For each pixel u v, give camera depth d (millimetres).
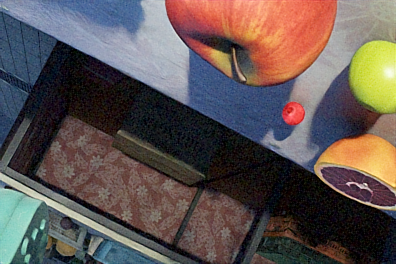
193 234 3608
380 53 197
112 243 2444
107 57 426
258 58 170
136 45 374
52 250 2939
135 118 2290
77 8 364
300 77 291
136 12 325
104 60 436
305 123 346
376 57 197
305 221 2233
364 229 2238
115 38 381
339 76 265
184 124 2289
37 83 2260
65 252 2697
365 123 296
